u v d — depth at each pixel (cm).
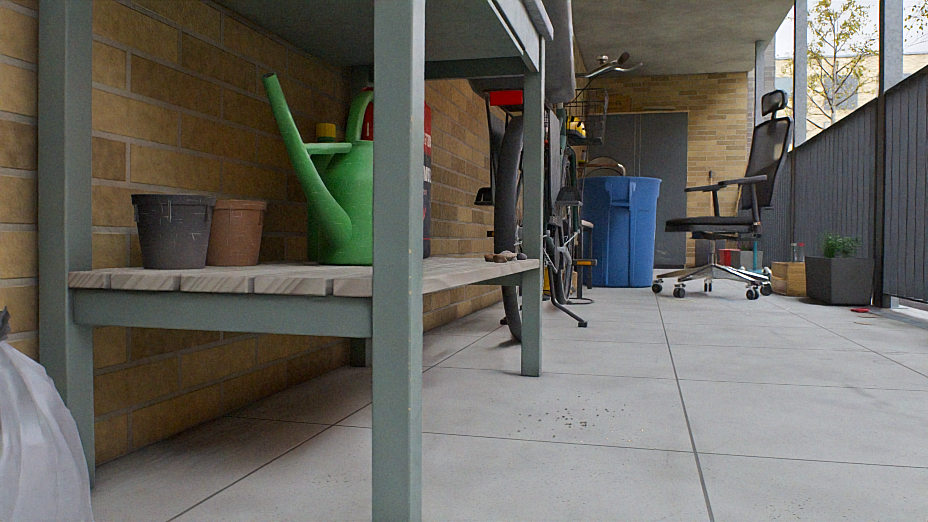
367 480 94.0
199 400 121.0
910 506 84.8
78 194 86.1
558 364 184.9
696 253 898.3
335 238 109.8
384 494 74.9
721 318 300.8
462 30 129.2
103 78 98.1
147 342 107.9
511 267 131.2
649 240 504.3
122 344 102.6
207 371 123.2
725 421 126.3
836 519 80.9
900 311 336.3
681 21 703.6
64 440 64.8
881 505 85.2
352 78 177.3
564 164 312.4
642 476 96.3
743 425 123.5
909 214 321.1
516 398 144.3
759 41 766.0
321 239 114.1
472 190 313.2
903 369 179.1
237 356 132.4
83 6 86.2
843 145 427.9
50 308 85.2
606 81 948.6
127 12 102.4
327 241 112.6
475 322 279.9
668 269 859.6
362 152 114.4
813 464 101.4
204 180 121.6
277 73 145.3
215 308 80.7
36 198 87.4
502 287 198.6
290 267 104.0
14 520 58.5
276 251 146.2
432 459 103.4
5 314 63.4
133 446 105.1
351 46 140.3
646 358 195.3
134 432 105.3
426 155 161.0
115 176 100.8
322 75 165.8
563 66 203.6
